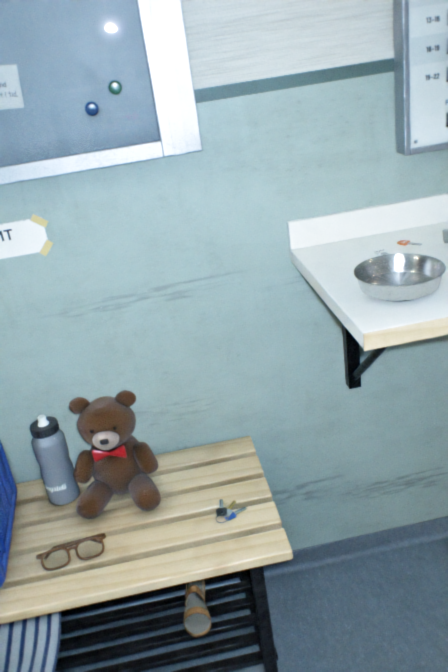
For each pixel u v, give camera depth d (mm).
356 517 1763
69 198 1307
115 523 1365
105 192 1313
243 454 1527
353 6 1245
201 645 1441
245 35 1236
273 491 1684
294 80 1282
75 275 1373
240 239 1397
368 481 1719
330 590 1715
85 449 1547
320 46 1265
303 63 1272
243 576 1623
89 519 1388
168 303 1430
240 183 1348
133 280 1397
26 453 1527
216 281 1427
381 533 1797
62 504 1439
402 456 1703
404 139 1317
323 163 1358
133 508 1400
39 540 1350
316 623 1630
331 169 1365
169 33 1164
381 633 1579
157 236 1366
